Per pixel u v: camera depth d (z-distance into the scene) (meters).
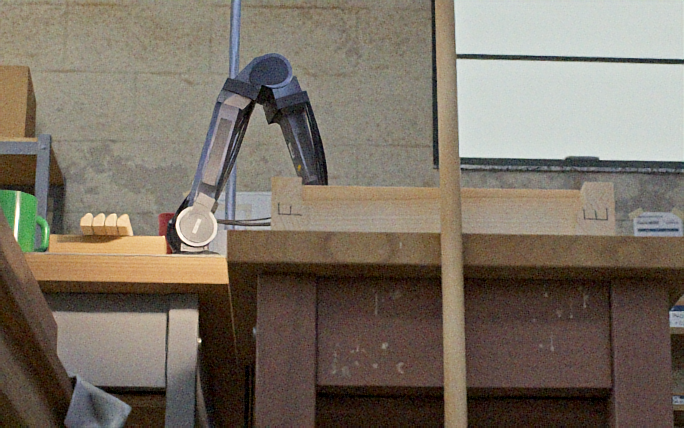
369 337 2.099
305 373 2.070
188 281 2.424
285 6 5.642
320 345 2.094
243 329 2.372
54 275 2.421
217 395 3.119
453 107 2.128
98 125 5.509
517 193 2.156
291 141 2.834
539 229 2.143
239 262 2.071
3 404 1.780
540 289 2.121
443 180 2.089
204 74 5.567
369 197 2.150
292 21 5.628
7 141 5.068
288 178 2.122
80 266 2.426
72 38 5.592
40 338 1.845
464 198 2.152
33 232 2.502
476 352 2.097
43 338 1.868
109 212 5.428
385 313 2.108
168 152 5.489
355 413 2.133
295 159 2.838
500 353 2.097
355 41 5.613
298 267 2.087
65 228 5.409
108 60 5.573
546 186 5.489
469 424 2.194
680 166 5.580
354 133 5.523
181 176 5.468
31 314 1.778
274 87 2.828
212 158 2.787
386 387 2.088
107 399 2.194
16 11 5.615
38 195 5.019
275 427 2.051
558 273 2.104
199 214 2.740
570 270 2.091
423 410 2.130
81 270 2.424
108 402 2.194
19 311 1.709
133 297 2.475
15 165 5.267
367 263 2.074
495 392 2.112
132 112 5.525
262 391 2.063
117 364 2.446
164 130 5.510
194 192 2.755
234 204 3.238
